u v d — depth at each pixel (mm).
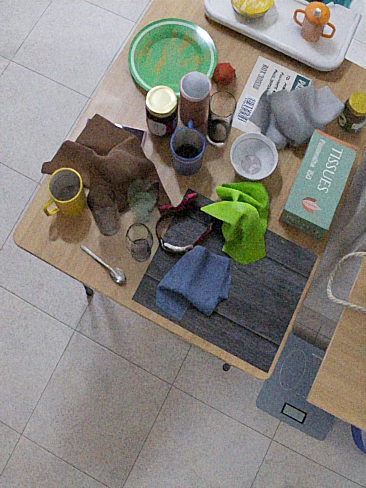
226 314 1325
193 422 1969
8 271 2108
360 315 1207
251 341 1309
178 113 1466
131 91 1482
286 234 1380
